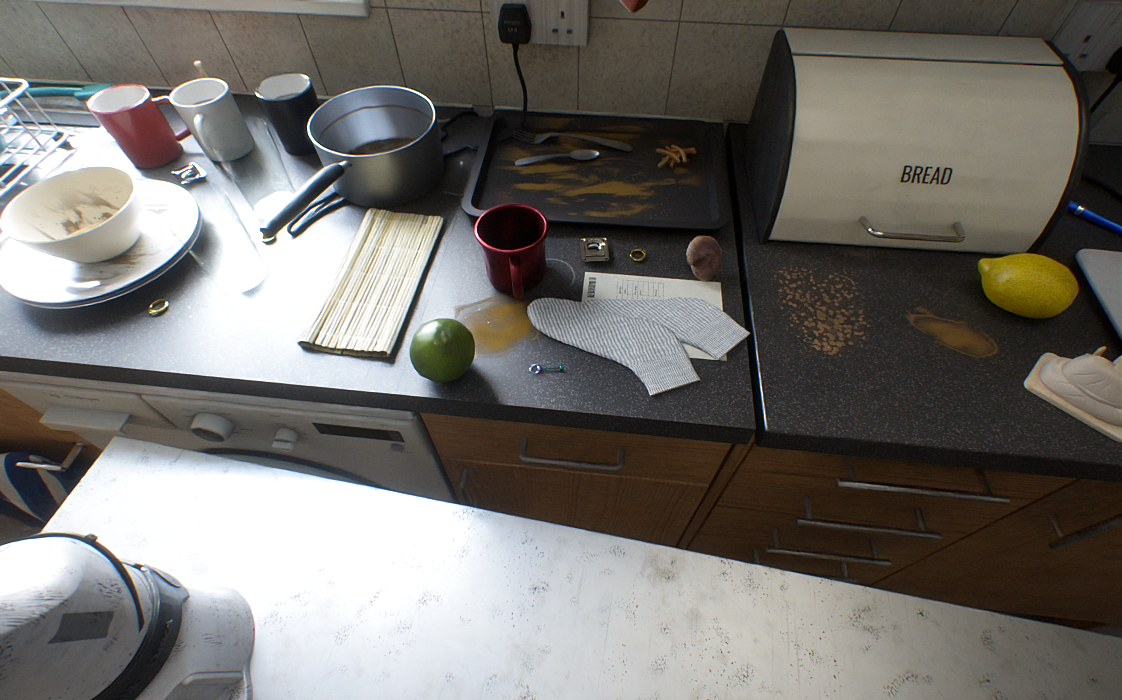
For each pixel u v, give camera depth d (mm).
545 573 583
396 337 638
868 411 587
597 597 569
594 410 589
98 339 649
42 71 994
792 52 700
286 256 732
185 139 897
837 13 775
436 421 694
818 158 673
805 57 696
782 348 638
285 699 516
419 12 837
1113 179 826
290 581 579
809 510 780
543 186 814
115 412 755
